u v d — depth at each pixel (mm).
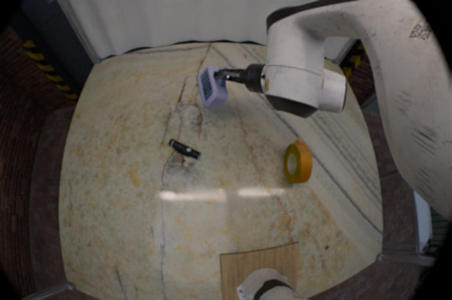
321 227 532
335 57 833
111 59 788
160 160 601
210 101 475
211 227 533
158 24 664
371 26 53
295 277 451
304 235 524
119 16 564
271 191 579
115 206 535
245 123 661
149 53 792
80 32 521
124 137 625
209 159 609
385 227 1257
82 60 1245
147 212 538
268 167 607
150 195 559
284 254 486
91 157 590
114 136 625
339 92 214
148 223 525
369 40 59
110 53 790
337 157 631
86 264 432
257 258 483
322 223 538
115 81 724
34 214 1138
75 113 660
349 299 957
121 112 662
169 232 520
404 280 863
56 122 1587
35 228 1076
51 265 954
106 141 616
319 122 684
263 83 331
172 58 775
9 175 874
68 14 381
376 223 521
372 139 1679
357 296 954
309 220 543
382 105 62
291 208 559
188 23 715
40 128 1493
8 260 531
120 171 580
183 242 511
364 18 57
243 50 813
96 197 539
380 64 55
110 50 764
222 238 522
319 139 655
